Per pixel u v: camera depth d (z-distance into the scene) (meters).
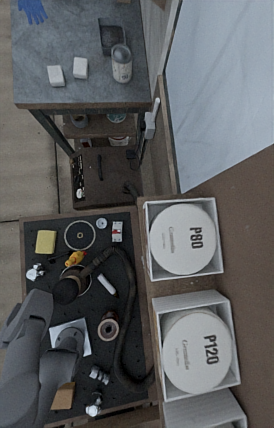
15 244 1.409
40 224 0.632
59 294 0.502
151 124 0.707
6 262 1.386
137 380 0.617
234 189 0.246
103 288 0.636
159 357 0.267
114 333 0.545
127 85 0.736
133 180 0.980
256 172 0.202
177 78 1.339
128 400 0.607
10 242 1.406
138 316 0.641
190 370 0.254
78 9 0.745
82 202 0.965
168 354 0.252
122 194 0.964
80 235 0.646
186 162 1.330
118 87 0.730
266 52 0.552
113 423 0.597
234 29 0.683
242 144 0.700
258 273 0.215
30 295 0.427
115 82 0.730
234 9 0.674
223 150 0.833
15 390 0.271
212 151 0.933
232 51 0.705
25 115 1.531
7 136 1.492
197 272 0.284
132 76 0.743
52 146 1.532
